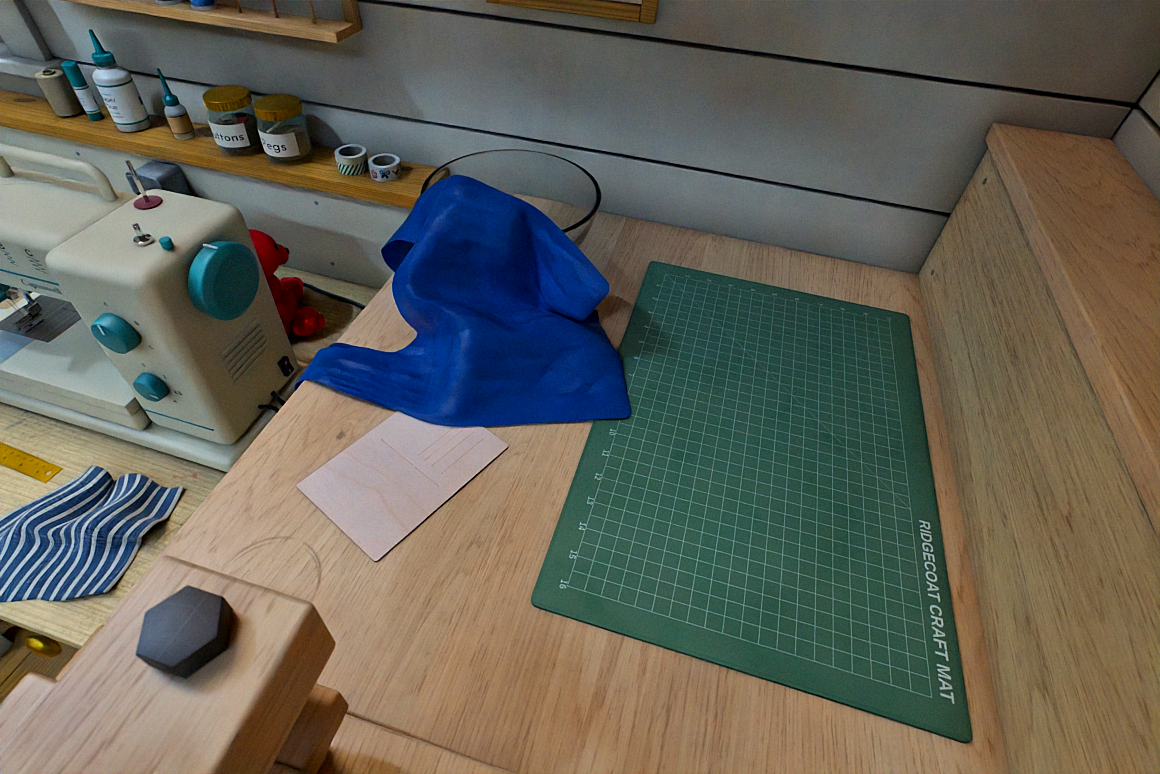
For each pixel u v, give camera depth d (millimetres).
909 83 626
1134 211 505
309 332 852
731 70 667
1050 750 354
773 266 757
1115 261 451
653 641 429
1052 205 507
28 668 1230
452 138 826
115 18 853
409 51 760
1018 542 429
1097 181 540
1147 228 486
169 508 667
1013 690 397
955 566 481
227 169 866
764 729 395
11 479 687
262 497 501
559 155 797
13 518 650
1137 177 548
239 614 229
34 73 919
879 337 666
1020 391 472
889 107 646
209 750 198
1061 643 365
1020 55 584
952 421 572
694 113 710
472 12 707
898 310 706
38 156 592
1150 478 320
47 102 964
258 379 700
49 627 576
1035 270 493
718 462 540
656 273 732
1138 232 482
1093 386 380
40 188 616
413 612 440
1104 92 585
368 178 832
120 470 701
